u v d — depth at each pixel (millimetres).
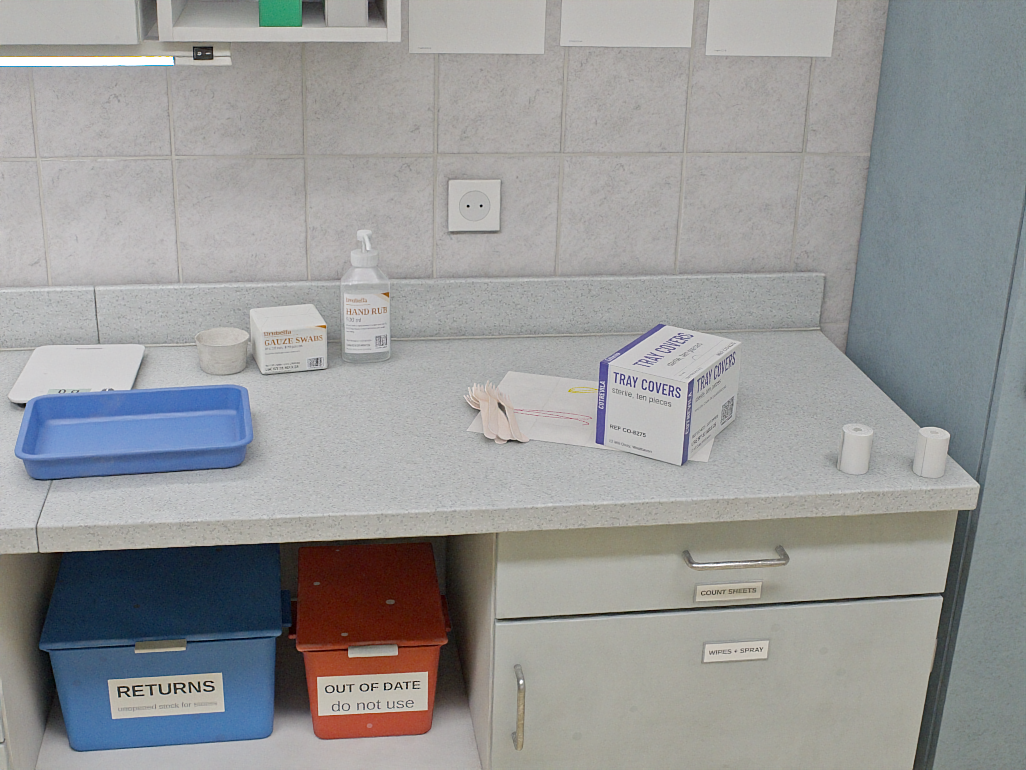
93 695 1927
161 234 2131
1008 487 1911
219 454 1751
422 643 1948
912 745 1987
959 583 1988
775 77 2183
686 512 1733
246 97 2072
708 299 2285
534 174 2185
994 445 1881
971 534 1946
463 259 2220
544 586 1790
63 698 1924
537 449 1850
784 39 2160
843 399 2046
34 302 2117
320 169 2130
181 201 2116
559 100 2145
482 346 2213
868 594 1873
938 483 1785
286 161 2118
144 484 1718
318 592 2059
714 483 1768
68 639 1882
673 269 2281
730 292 2286
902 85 2118
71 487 1704
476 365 2134
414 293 2204
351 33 1762
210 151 2094
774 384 2095
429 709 2016
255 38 1746
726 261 2290
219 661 1937
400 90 2103
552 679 1847
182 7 1886
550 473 1782
